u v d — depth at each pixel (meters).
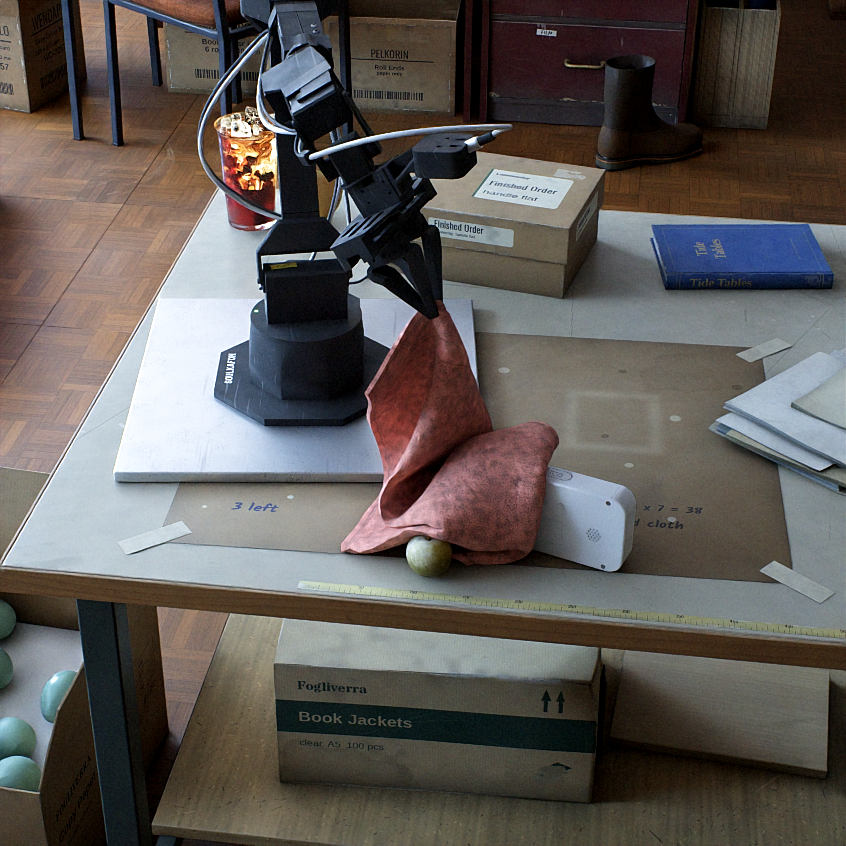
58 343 3.527
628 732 2.192
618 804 2.103
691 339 2.003
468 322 2.007
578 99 4.504
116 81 4.331
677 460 1.780
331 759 2.104
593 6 4.365
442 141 1.468
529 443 1.615
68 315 3.631
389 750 2.087
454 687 2.020
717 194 4.187
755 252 2.153
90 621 1.706
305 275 1.805
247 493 1.722
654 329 2.024
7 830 2.087
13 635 2.442
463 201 2.093
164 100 4.697
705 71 4.477
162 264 3.840
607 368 1.943
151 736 2.452
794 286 2.109
